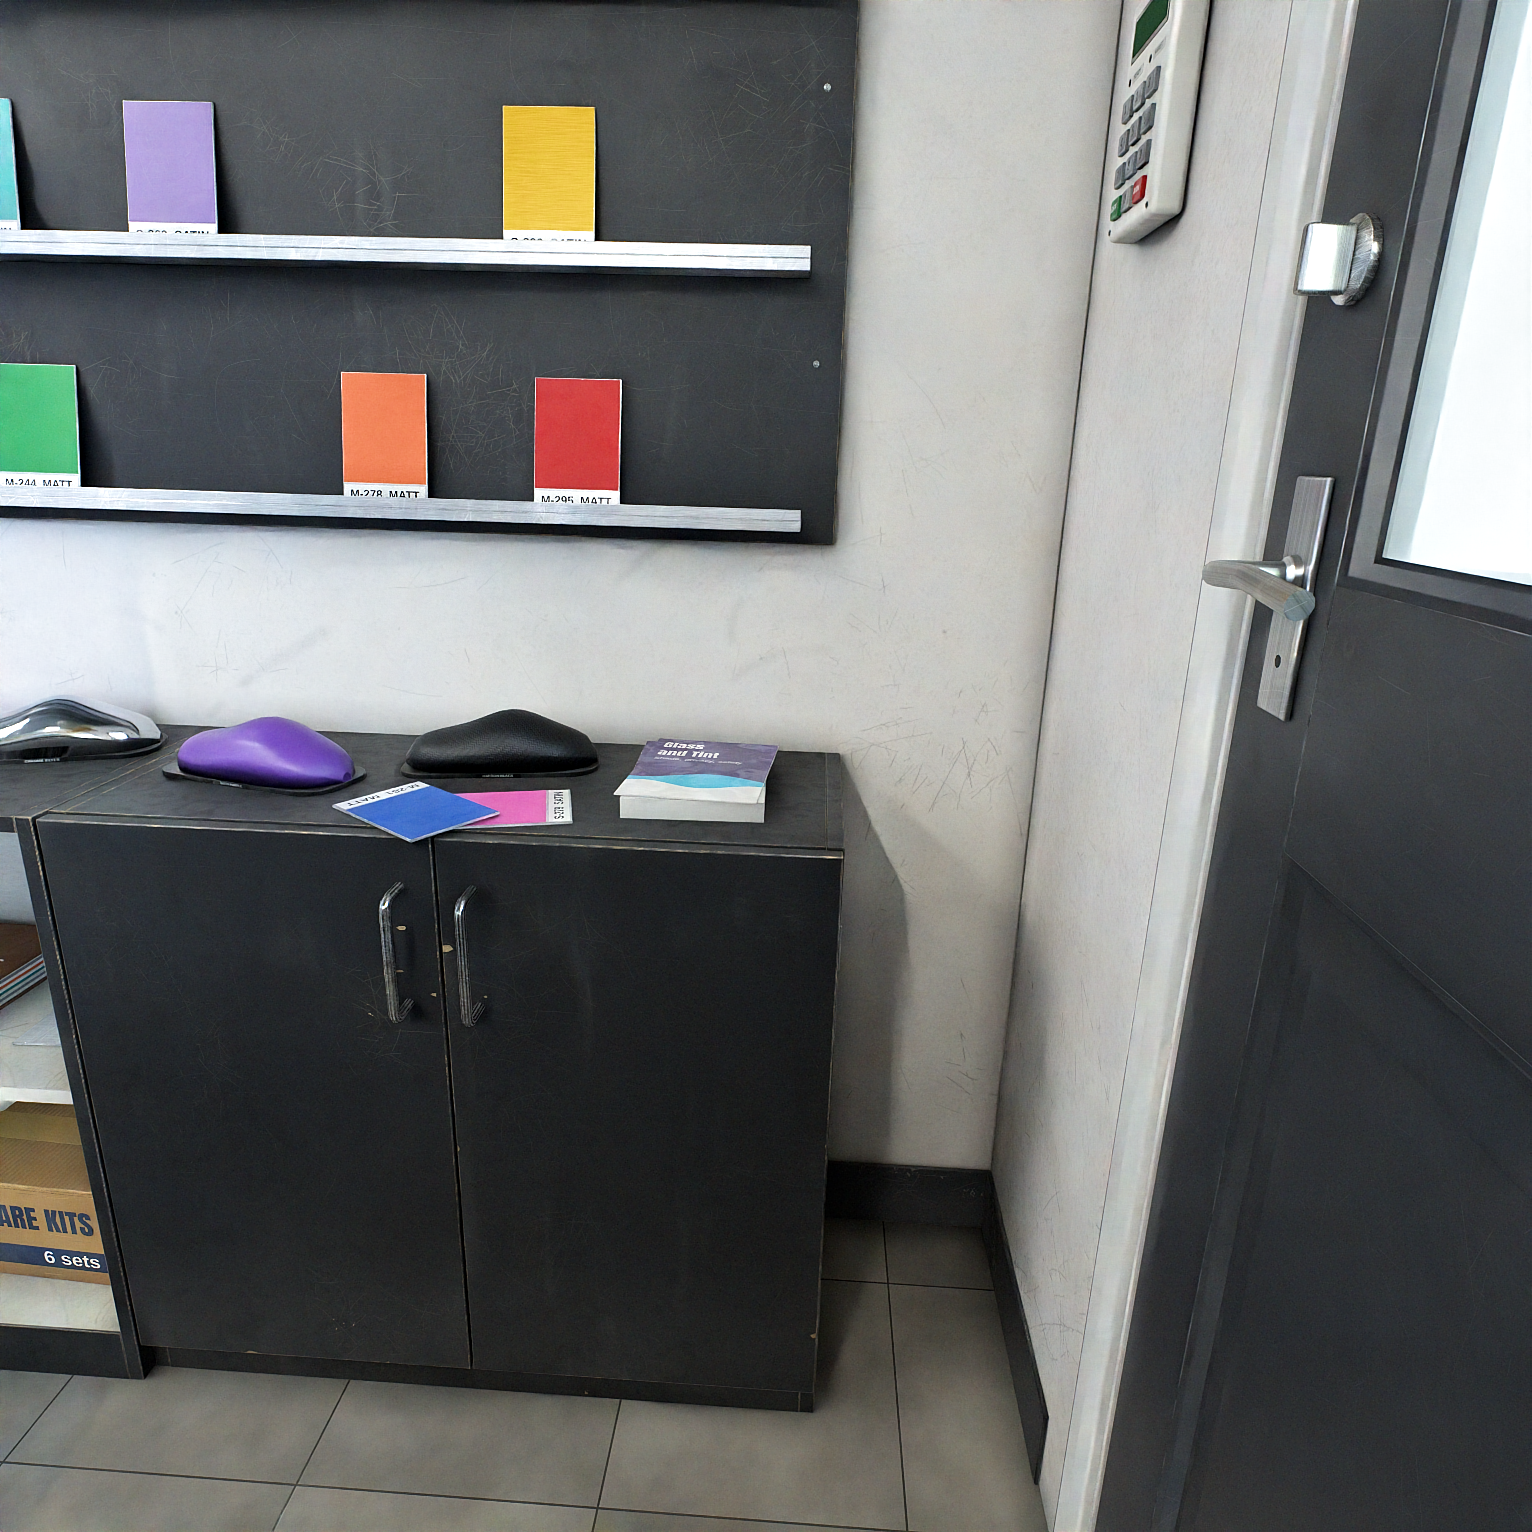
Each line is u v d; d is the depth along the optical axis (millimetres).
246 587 1254
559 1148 1065
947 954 1350
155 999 1038
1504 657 441
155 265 1134
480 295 1124
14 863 1374
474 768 1133
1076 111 1054
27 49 1077
